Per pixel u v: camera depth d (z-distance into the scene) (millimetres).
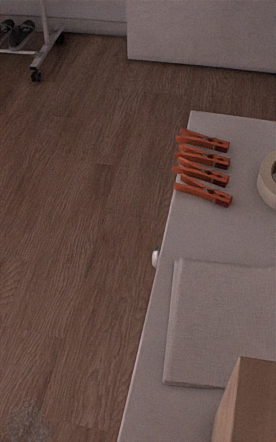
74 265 1657
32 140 2060
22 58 2471
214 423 435
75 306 1557
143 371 486
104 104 2209
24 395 1370
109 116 2153
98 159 1980
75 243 1715
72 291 1592
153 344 505
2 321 1523
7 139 2067
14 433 1299
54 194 1862
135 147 2023
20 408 1345
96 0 2467
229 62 2350
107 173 1930
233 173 660
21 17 2612
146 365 490
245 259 571
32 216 1794
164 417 456
